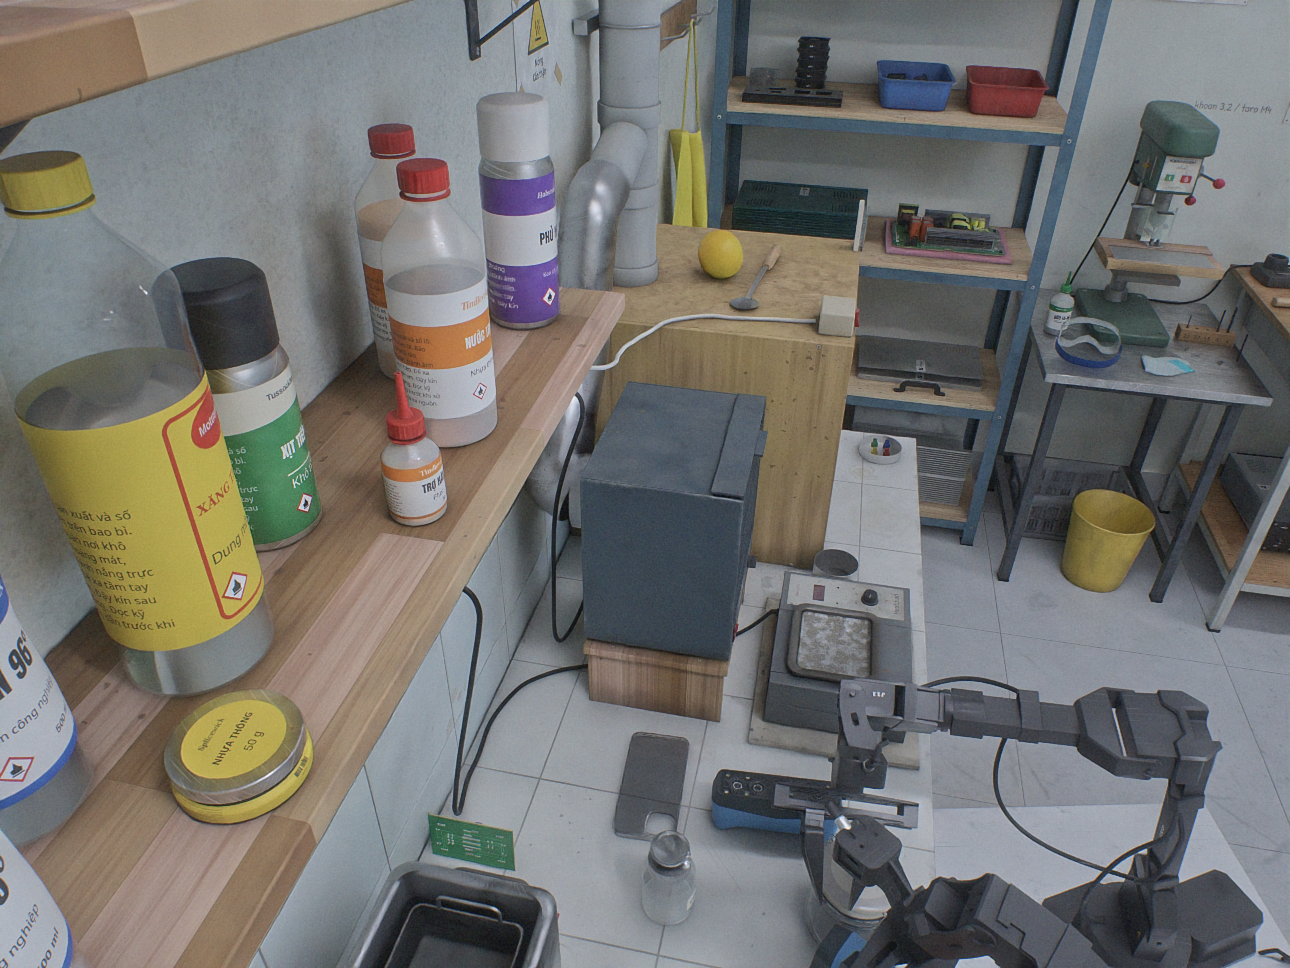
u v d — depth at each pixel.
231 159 0.619
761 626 1.468
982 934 0.705
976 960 1.190
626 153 1.332
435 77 0.905
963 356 2.848
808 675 1.242
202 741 0.435
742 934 1.047
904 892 0.795
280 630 0.532
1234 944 1.185
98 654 0.514
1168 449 3.056
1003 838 1.341
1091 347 2.508
